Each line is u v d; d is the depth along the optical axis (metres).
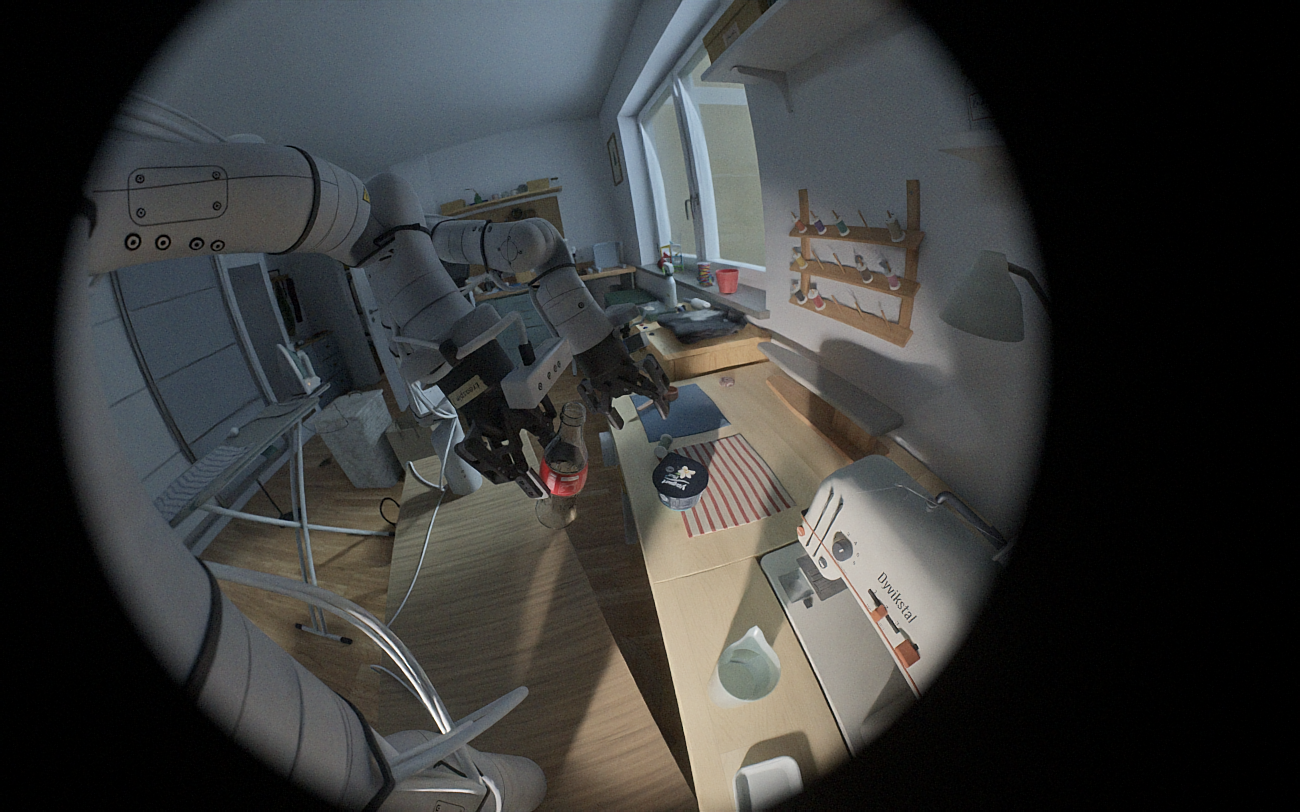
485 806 0.080
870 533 0.188
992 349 0.216
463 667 0.377
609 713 0.283
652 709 0.349
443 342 0.219
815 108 0.472
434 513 0.757
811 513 0.282
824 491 0.263
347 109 1.434
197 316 1.503
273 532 1.389
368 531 1.359
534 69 1.613
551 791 0.180
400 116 1.801
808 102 0.483
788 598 0.292
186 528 1.103
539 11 1.022
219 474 0.593
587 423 2.106
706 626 0.301
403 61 1.178
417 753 0.068
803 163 0.590
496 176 2.893
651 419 0.792
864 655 0.171
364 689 0.635
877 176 0.387
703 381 0.910
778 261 0.829
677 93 1.331
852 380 0.591
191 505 0.464
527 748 0.244
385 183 0.238
